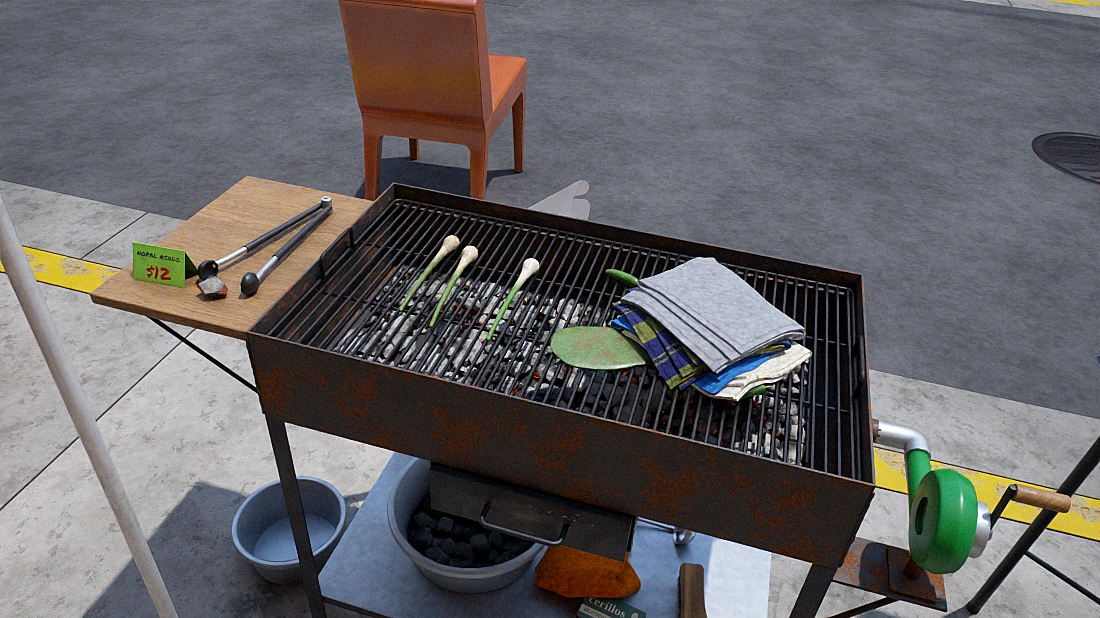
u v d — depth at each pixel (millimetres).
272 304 1154
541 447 1064
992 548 1924
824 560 1034
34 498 1889
